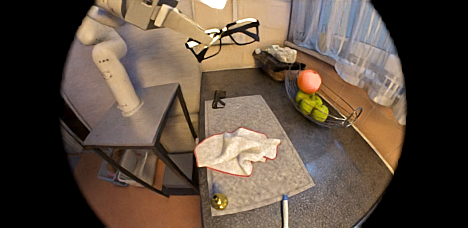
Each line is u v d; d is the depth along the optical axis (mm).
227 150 258
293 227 149
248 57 741
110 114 409
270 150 289
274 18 594
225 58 719
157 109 434
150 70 659
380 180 164
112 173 742
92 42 218
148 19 110
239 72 717
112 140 297
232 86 575
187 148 1094
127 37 488
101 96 648
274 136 330
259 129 354
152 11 105
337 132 326
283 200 189
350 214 135
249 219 172
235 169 255
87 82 540
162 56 627
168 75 713
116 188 798
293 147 296
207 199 205
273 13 573
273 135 333
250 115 404
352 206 147
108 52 255
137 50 556
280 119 390
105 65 267
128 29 463
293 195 201
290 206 184
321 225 139
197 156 289
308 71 361
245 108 434
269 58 584
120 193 770
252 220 170
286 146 301
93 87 582
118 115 404
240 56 727
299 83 391
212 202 173
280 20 605
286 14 581
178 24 134
